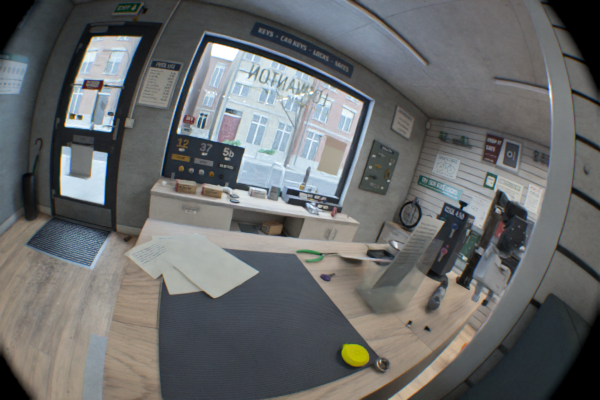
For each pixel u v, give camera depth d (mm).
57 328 477
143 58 1263
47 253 852
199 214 1627
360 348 286
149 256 371
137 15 951
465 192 2197
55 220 1223
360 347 289
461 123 2258
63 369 296
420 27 961
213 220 1690
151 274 327
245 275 434
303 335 312
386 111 2433
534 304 141
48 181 1136
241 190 2177
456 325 390
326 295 445
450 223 654
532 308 139
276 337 294
